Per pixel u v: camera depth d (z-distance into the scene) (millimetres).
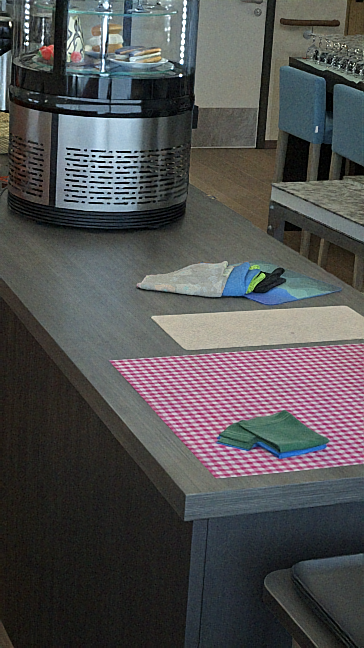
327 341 2880
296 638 2055
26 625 3215
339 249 7090
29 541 3144
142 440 2330
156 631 2363
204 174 8606
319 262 6651
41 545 3046
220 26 9130
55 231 3588
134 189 3572
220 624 2252
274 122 9475
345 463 2288
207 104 9268
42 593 3062
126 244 3509
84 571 2747
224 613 2248
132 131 3521
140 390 2546
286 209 4650
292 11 9273
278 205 4689
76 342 2779
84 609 2762
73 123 3504
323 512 2255
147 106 3514
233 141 9414
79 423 2722
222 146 9397
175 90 3567
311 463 2279
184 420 2422
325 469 2262
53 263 3305
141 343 2797
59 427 2858
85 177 3579
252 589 2253
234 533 2207
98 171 3575
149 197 3739
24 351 3091
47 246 3446
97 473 2629
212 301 3095
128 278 3225
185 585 2219
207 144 9355
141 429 2374
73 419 2760
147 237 3587
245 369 2687
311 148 6663
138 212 3599
